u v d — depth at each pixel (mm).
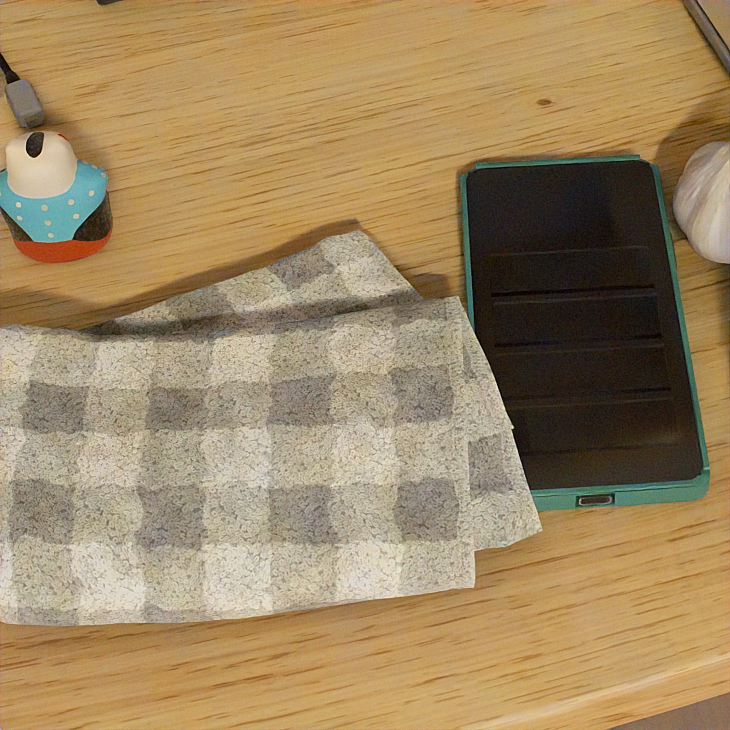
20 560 477
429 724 461
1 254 616
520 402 542
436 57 691
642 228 599
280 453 503
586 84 673
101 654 483
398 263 604
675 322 564
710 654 474
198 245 615
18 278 606
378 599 496
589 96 668
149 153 655
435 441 508
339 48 698
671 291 575
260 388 522
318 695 471
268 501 494
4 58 705
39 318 591
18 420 509
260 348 535
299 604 485
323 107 671
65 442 504
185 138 660
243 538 487
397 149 650
